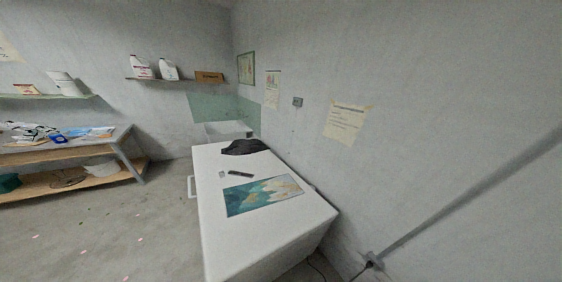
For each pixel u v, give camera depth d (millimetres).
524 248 378
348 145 752
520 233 378
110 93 1624
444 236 513
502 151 372
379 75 567
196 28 1669
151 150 2161
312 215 790
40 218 1326
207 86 2051
